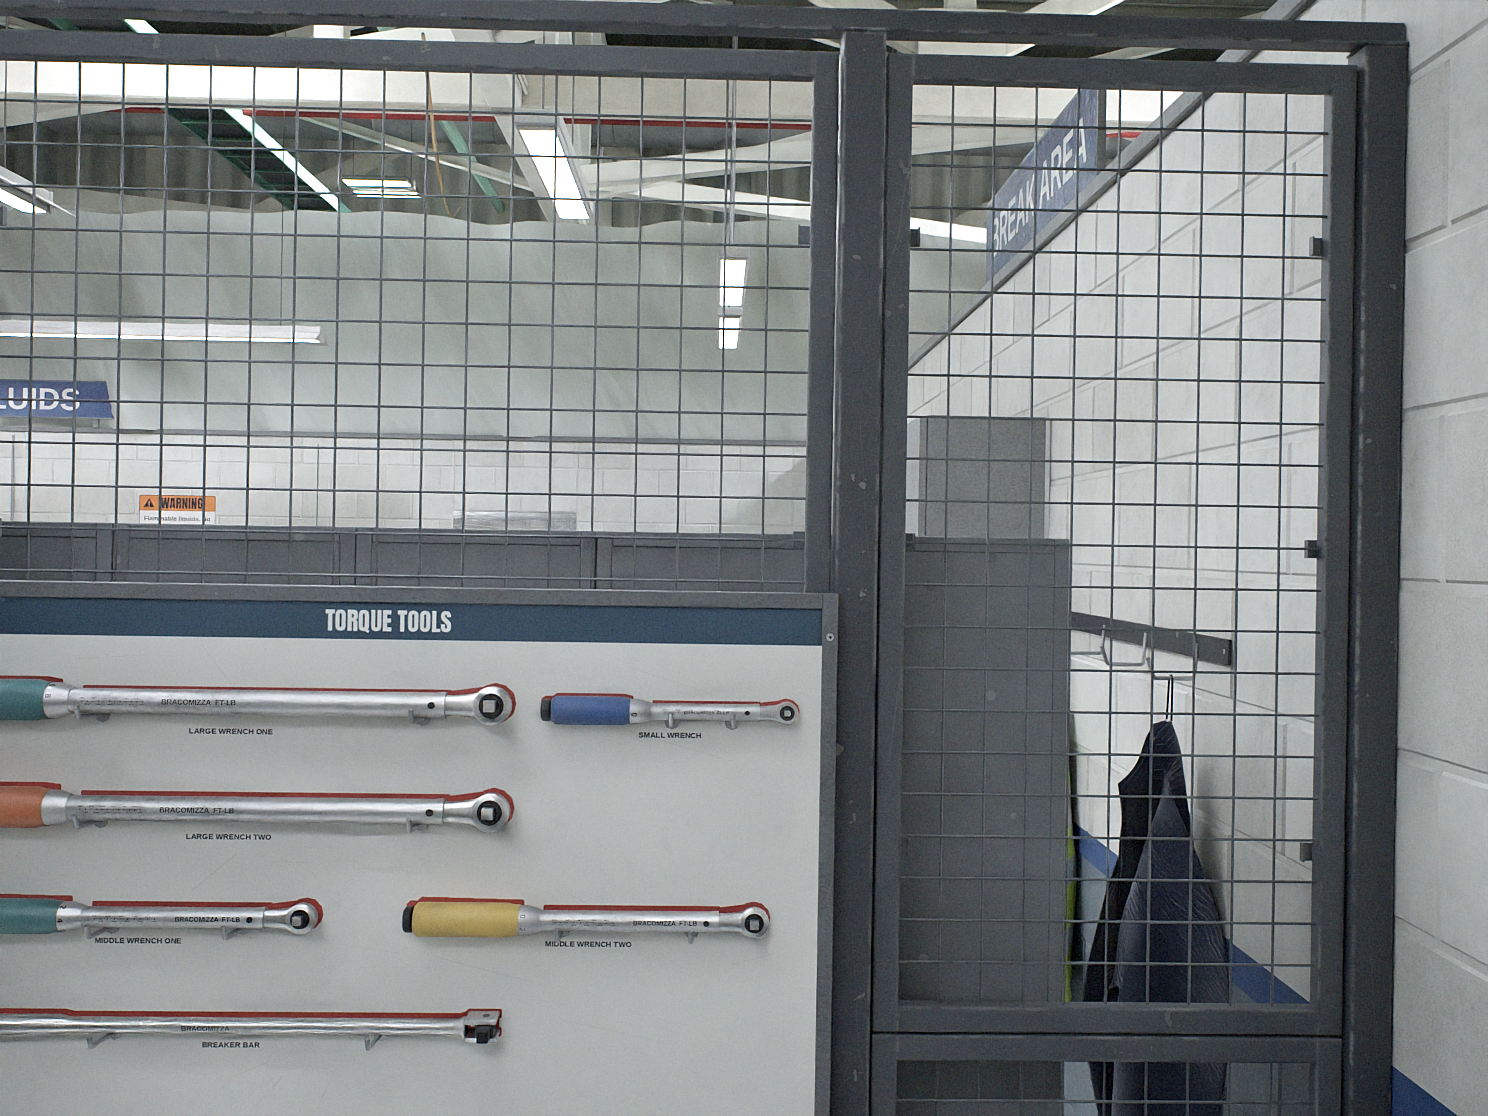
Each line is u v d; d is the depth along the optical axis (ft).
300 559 5.694
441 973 5.129
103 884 5.095
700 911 5.097
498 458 33.467
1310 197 6.188
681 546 5.738
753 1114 5.160
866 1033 5.253
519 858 5.137
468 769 5.133
